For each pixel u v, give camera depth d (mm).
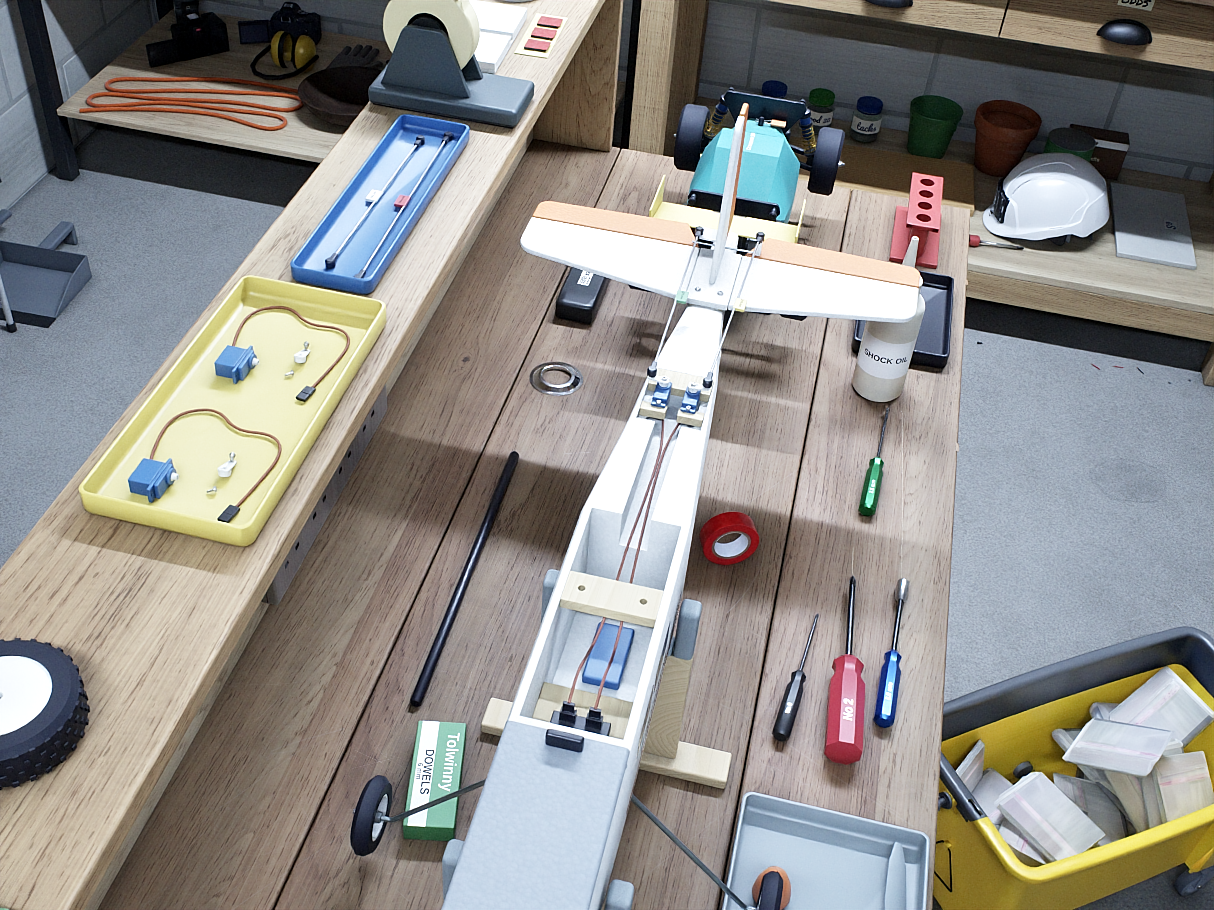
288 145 3189
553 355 1521
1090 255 3052
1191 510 2733
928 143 3291
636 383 1493
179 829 1048
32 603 821
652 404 1109
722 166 1519
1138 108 3291
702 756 1116
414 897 1018
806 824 1083
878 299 1248
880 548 1326
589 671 975
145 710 768
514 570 1273
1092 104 3312
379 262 1085
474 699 1159
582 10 1500
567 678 981
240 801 1070
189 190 3384
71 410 2744
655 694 948
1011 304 3040
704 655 1211
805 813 1080
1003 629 2462
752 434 1441
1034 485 2760
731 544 1300
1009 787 1982
